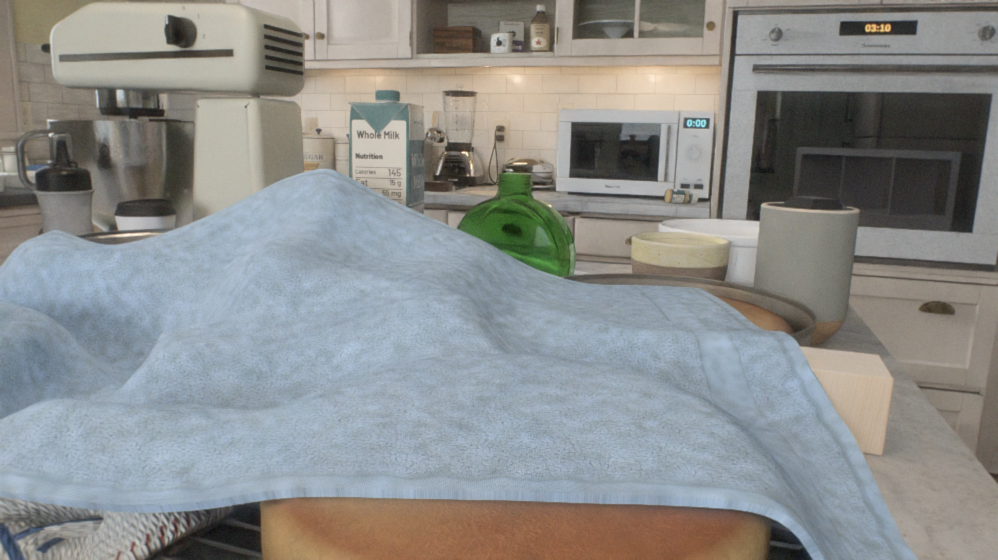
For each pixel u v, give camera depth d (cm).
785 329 54.3
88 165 85.5
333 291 49.1
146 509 25.0
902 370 58.5
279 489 24.0
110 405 30.5
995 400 229.1
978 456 233.9
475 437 27.5
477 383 33.9
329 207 58.2
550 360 37.8
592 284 66.8
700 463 26.3
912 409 49.6
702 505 23.9
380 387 33.3
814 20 192.8
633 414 30.5
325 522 22.6
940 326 196.5
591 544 21.6
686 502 23.9
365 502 23.6
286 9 270.6
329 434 27.9
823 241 61.5
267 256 49.6
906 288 196.7
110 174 86.1
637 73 267.3
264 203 60.3
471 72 287.3
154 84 85.2
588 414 30.2
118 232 70.3
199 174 86.1
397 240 59.9
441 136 275.2
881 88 190.7
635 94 268.9
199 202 86.8
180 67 83.1
